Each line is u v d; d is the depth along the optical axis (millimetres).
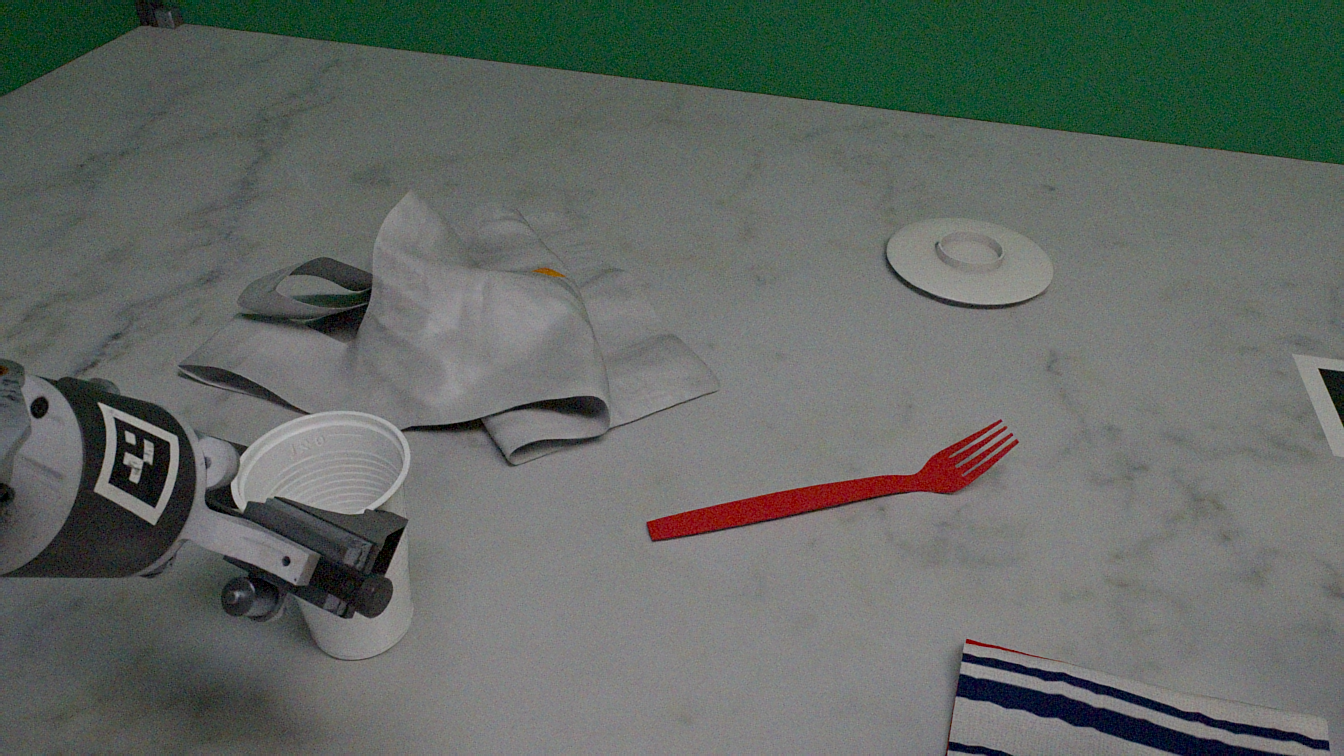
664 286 704
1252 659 469
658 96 956
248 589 316
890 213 789
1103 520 536
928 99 927
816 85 946
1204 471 567
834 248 747
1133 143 894
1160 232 774
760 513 528
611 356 634
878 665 463
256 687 448
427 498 541
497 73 993
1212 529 533
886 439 584
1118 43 857
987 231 752
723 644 471
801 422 594
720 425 591
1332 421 603
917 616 485
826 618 483
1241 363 646
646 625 478
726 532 525
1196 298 703
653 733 434
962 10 873
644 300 676
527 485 550
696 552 514
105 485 279
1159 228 778
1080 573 508
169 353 635
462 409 576
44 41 965
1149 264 737
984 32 879
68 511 269
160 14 1063
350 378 610
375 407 587
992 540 524
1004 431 591
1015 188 825
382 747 427
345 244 740
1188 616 488
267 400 601
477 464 562
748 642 472
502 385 585
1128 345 659
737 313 680
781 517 534
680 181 825
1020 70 891
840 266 728
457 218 772
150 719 435
